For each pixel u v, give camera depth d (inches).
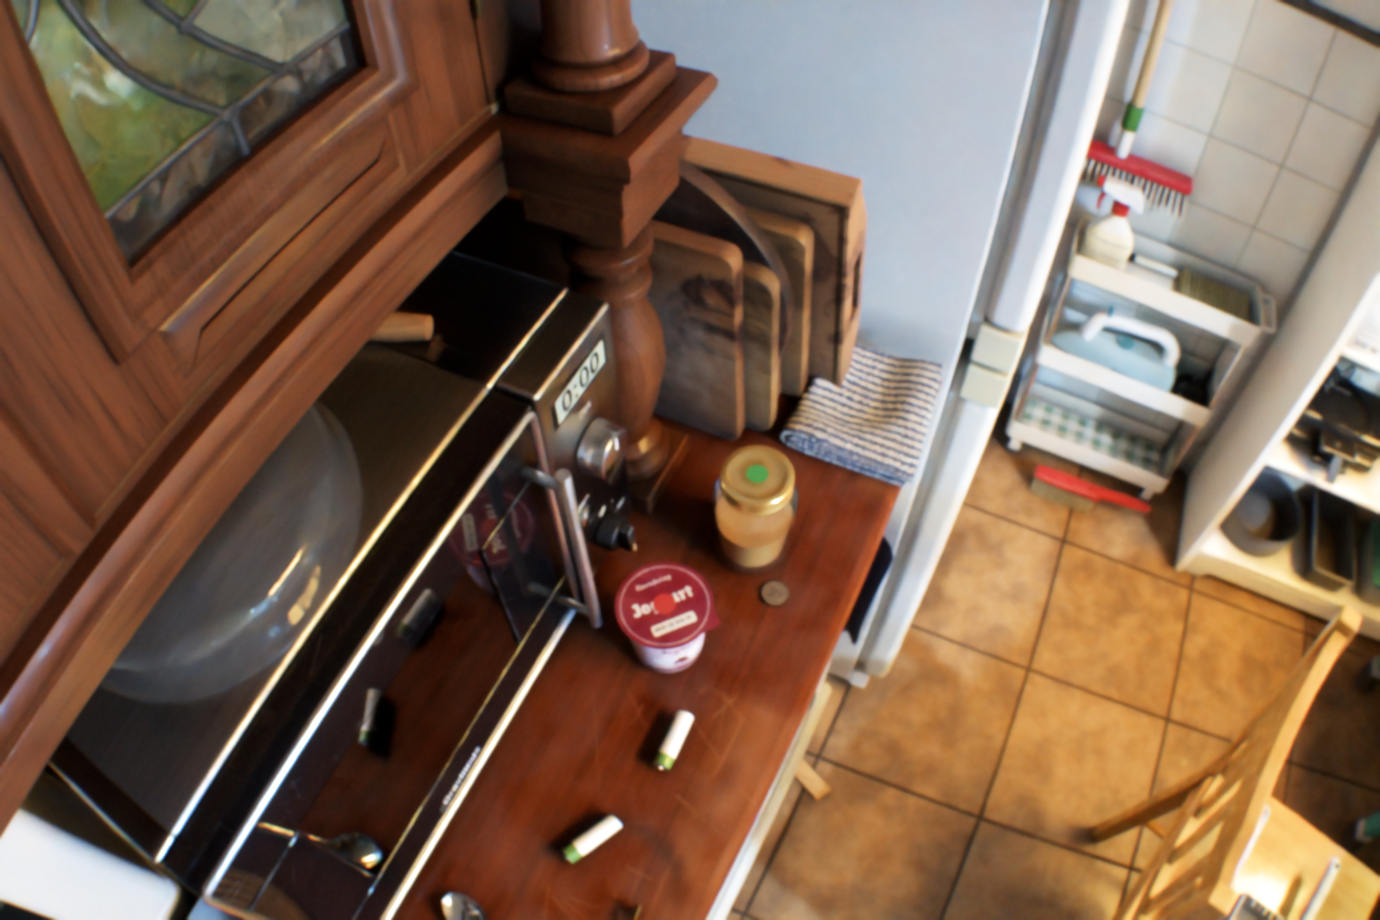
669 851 25.13
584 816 25.80
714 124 33.48
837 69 29.25
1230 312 58.93
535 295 23.85
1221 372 67.33
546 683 28.52
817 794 60.32
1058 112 26.51
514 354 22.66
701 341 29.88
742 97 31.94
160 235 13.17
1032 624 68.53
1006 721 63.62
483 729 25.57
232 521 19.51
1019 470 77.75
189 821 15.30
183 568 18.69
